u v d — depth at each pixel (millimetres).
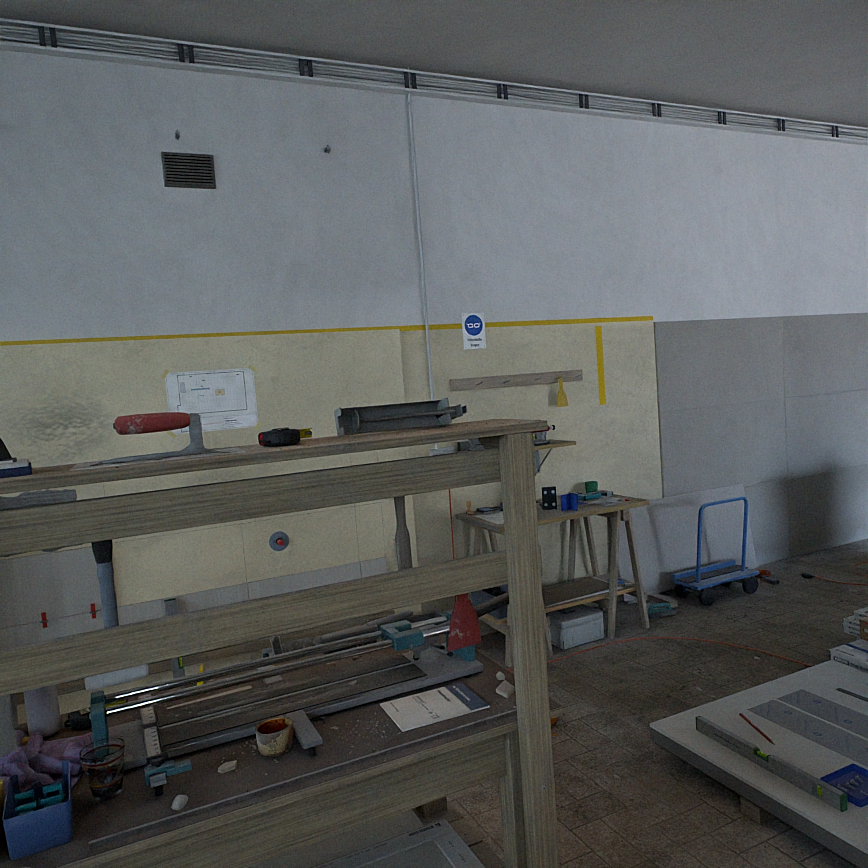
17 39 3094
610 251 4552
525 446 1468
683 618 4288
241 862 1333
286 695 1663
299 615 1317
